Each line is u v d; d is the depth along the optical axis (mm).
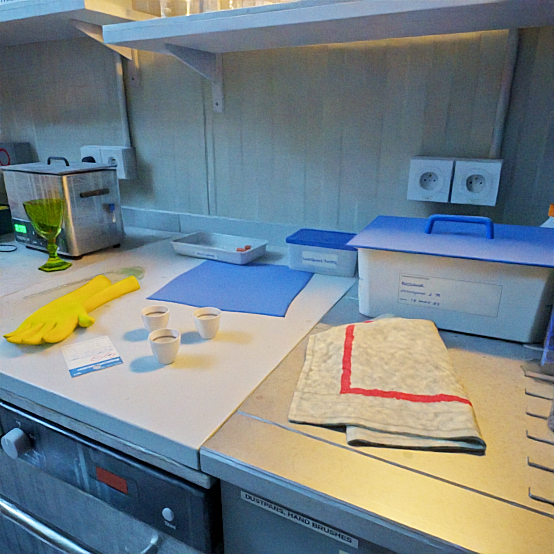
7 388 619
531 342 666
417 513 390
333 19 727
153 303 835
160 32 881
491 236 728
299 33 848
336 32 841
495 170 865
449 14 696
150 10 1166
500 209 932
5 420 672
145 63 1224
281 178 1143
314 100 1041
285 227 1163
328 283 928
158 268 1027
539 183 885
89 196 1063
